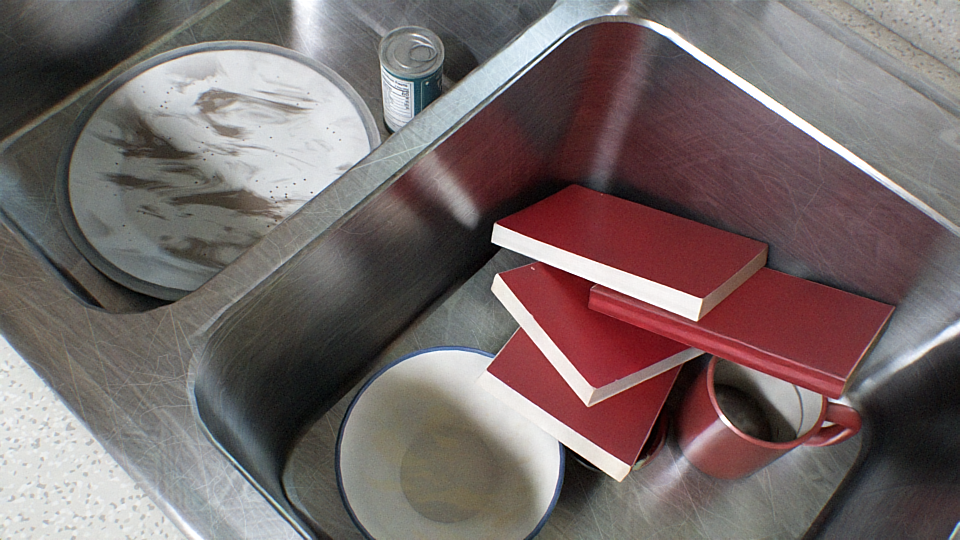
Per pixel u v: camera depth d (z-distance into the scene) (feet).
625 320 1.905
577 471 2.021
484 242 2.223
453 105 1.720
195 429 1.367
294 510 1.916
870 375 2.096
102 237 2.163
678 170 2.109
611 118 2.134
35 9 2.173
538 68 1.825
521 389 1.793
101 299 2.140
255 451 1.767
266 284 1.507
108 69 2.468
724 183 2.028
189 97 2.426
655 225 2.132
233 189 2.292
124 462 1.331
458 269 2.196
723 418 1.776
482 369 1.947
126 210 2.236
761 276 2.016
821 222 1.897
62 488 1.315
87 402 1.369
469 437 2.014
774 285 1.976
